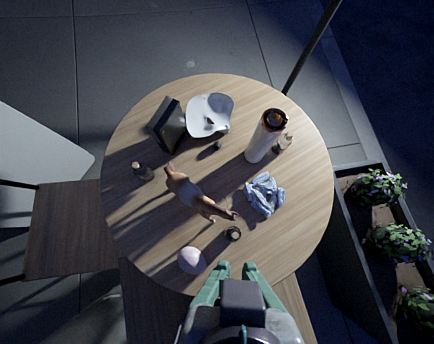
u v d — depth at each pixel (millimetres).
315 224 534
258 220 528
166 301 561
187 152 566
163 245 497
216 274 234
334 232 983
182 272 483
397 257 757
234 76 646
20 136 821
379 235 810
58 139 975
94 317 839
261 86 641
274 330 132
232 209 531
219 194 540
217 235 512
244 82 642
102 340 732
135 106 596
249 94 631
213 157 567
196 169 555
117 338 781
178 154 563
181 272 483
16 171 876
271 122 376
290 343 125
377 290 840
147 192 530
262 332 120
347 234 885
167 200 528
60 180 1110
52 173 1041
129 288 564
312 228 530
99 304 982
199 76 638
